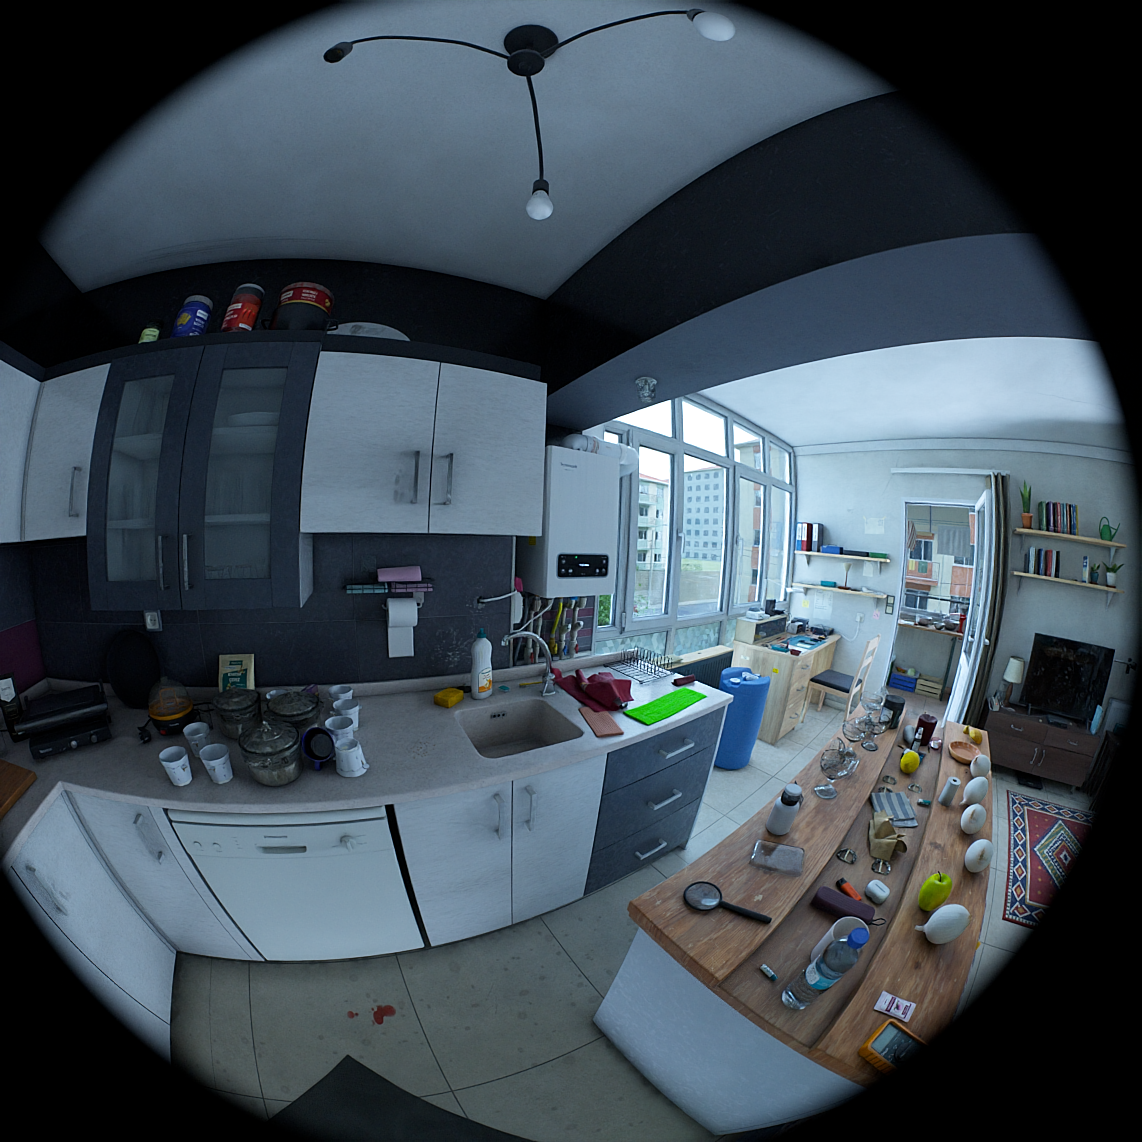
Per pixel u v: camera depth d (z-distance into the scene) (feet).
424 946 2.821
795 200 1.211
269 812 1.865
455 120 1.339
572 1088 0.974
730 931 1.234
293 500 2.610
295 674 3.622
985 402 2.923
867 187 0.686
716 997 0.945
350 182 1.865
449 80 0.865
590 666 5.513
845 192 0.850
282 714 2.606
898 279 1.010
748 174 1.408
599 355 3.548
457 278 3.895
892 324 1.465
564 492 4.956
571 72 0.829
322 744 2.639
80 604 2.033
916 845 1.300
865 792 2.094
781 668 7.556
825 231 1.153
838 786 2.311
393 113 1.123
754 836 2.007
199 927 1.383
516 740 4.248
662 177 1.950
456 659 4.569
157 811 1.404
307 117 0.848
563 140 1.634
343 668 3.901
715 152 1.443
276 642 3.491
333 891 2.142
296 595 2.709
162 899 1.227
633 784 3.642
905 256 0.795
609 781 3.445
